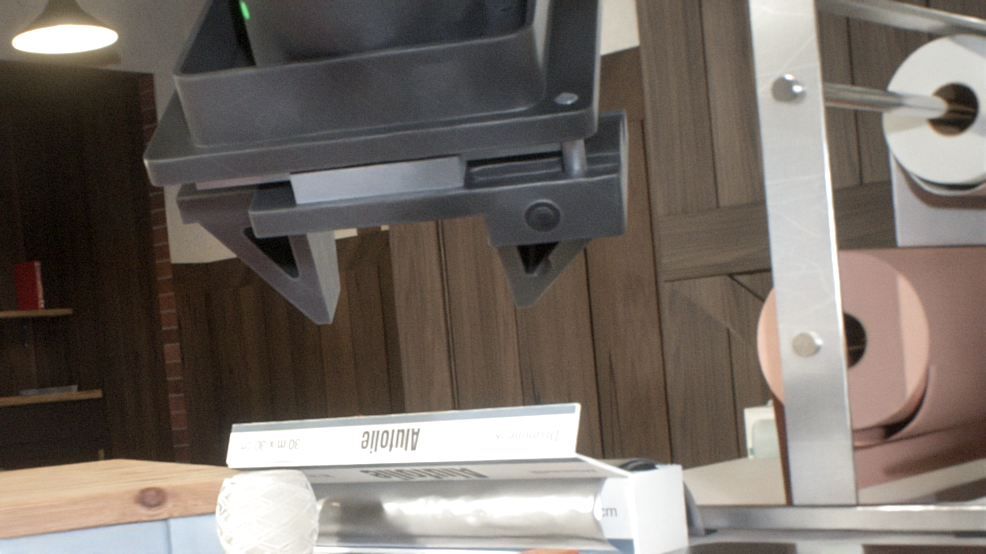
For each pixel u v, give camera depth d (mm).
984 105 1153
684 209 2839
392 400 6371
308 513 1092
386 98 349
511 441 967
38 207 7601
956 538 937
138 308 7209
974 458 1291
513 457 966
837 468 996
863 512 979
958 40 1163
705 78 2787
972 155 1162
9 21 6461
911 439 1213
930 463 1233
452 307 3312
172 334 7043
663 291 2884
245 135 362
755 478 1448
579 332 3078
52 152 7596
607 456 3056
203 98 357
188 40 372
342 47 346
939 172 1181
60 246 7612
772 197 1013
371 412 6459
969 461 1284
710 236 2784
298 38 349
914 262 1030
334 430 1089
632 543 974
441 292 3319
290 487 1084
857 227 2584
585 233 358
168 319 7055
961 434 1278
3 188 7468
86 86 7148
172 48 7062
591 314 3061
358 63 345
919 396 1009
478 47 337
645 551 977
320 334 6647
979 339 1040
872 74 2564
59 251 7622
